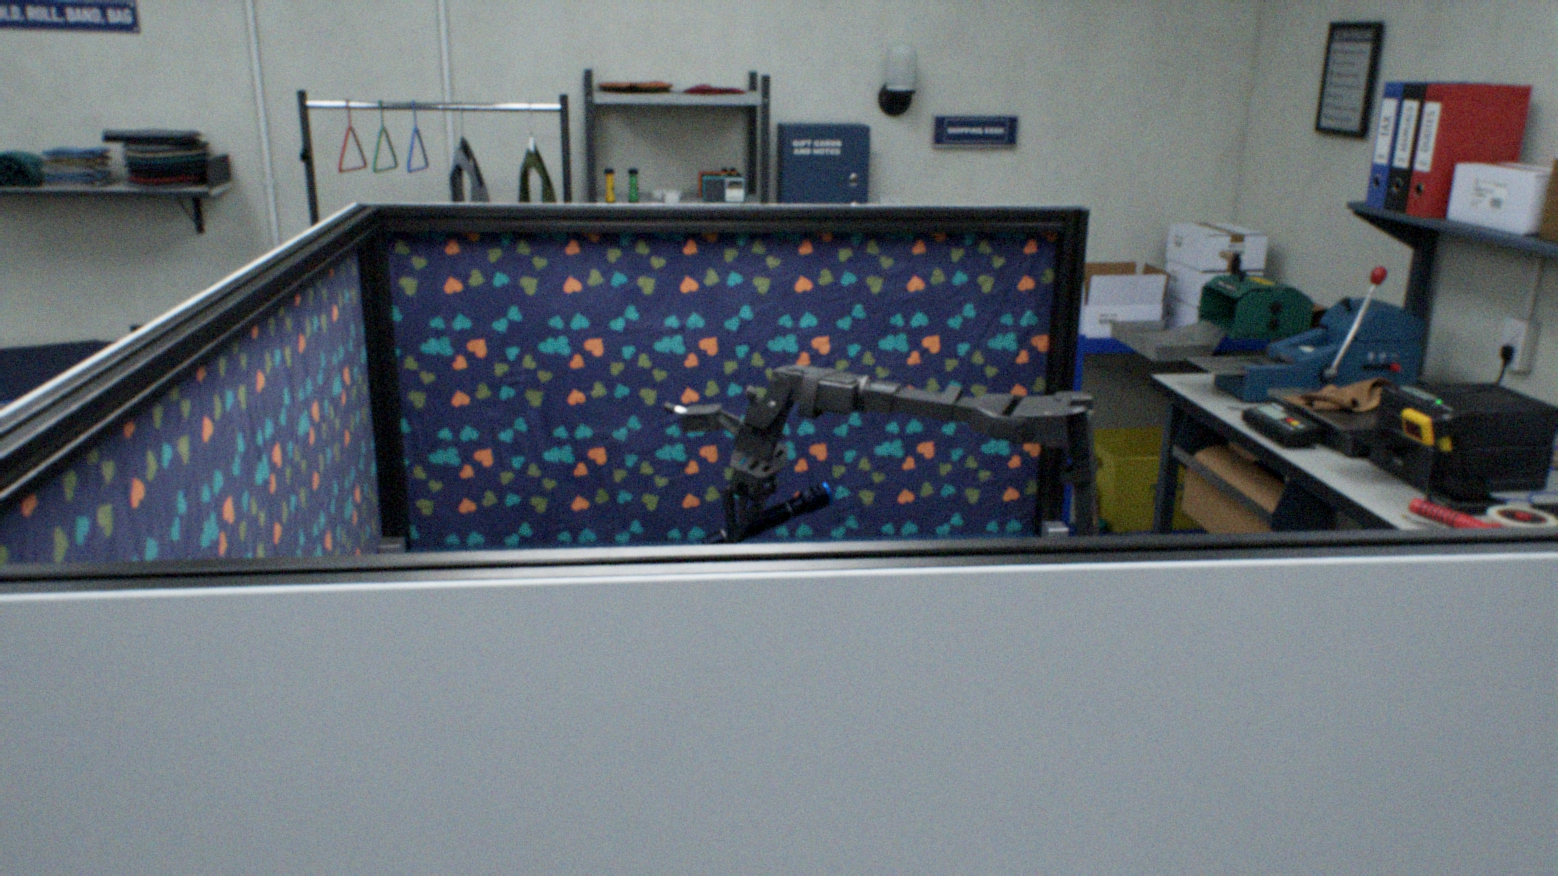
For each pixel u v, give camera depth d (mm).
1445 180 3038
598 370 2159
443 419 2158
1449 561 711
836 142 4075
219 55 3874
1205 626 708
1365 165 3729
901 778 718
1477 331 3279
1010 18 4172
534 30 3977
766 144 3832
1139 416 4668
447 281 2089
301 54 3905
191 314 1256
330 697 667
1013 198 4354
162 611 644
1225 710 726
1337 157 3866
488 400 2156
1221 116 4372
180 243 4019
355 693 668
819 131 4057
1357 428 2782
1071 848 743
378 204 2029
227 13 3843
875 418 2236
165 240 4010
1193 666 715
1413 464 2603
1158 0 4224
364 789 686
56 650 645
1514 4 3127
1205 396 3255
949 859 737
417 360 2123
